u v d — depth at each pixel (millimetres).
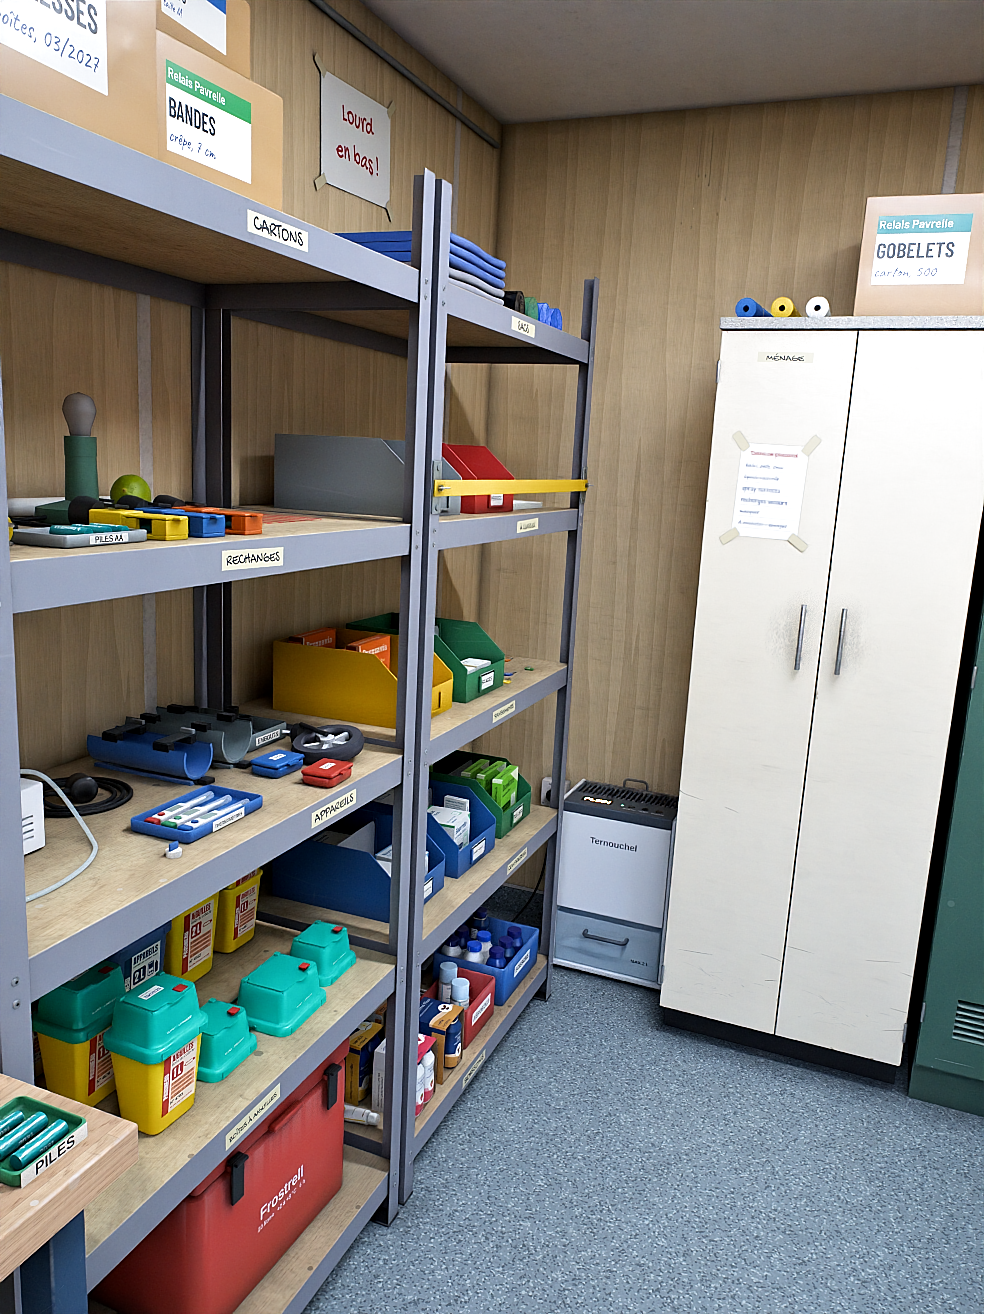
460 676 2125
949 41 2177
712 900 2498
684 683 2933
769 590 2318
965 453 2114
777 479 2269
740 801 2428
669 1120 2291
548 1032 2619
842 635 2231
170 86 1178
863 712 2282
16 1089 912
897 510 2184
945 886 2267
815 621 2290
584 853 2850
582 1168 2121
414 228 1610
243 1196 1564
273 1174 1636
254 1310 1591
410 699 1735
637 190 2752
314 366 2137
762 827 2418
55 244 1466
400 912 1805
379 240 1823
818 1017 2443
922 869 2290
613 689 3021
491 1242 1908
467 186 2707
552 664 2586
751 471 2288
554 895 2713
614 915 2846
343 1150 1965
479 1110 2292
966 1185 2127
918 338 2112
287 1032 1588
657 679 2962
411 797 1788
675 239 2735
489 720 2111
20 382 1447
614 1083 2417
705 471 2808
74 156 936
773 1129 2277
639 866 2791
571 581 2571
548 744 3134
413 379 1655
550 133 2817
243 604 2008
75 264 1504
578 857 2859
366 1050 2116
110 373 1605
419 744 1800
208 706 1936
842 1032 2426
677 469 2837
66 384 1525
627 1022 2684
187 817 1364
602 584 2979
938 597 2181
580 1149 2179
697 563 2859
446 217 1637
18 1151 807
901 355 2130
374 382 2378
